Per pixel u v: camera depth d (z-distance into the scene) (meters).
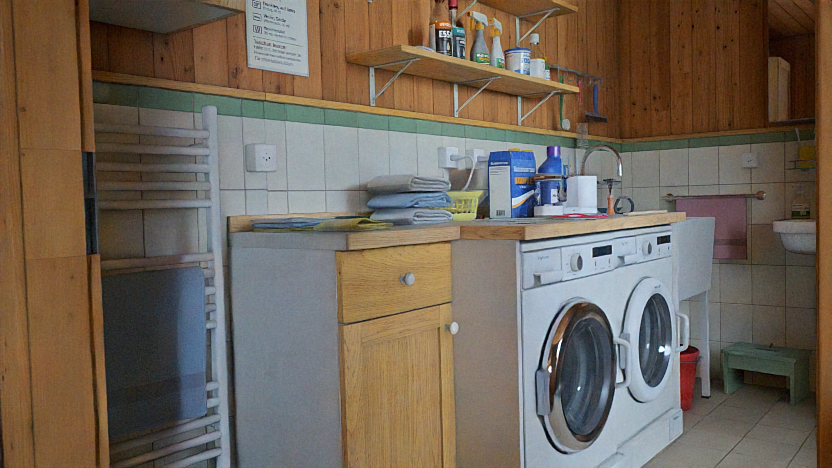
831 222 0.378
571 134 3.473
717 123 3.654
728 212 3.568
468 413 1.977
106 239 1.639
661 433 2.660
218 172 1.766
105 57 1.643
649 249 2.585
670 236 2.820
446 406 1.967
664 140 3.820
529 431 1.914
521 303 1.885
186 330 1.679
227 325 1.903
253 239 1.832
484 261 1.919
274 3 2.028
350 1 2.279
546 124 3.308
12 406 1.039
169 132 1.658
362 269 1.697
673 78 3.780
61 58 1.060
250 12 1.962
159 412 1.626
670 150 3.801
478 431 1.959
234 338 1.902
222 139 1.888
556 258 2.022
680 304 3.809
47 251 1.046
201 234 1.838
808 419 3.027
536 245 1.935
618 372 2.432
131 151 1.587
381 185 2.153
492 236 1.899
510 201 2.462
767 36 3.488
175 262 1.673
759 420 3.040
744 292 3.606
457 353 1.990
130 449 1.688
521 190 2.509
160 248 1.747
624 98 3.952
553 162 2.956
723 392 3.475
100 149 1.530
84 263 1.089
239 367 1.895
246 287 1.860
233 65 1.924
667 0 3.779
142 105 1.707
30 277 1.027
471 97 2.682
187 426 1.700
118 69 1.668
